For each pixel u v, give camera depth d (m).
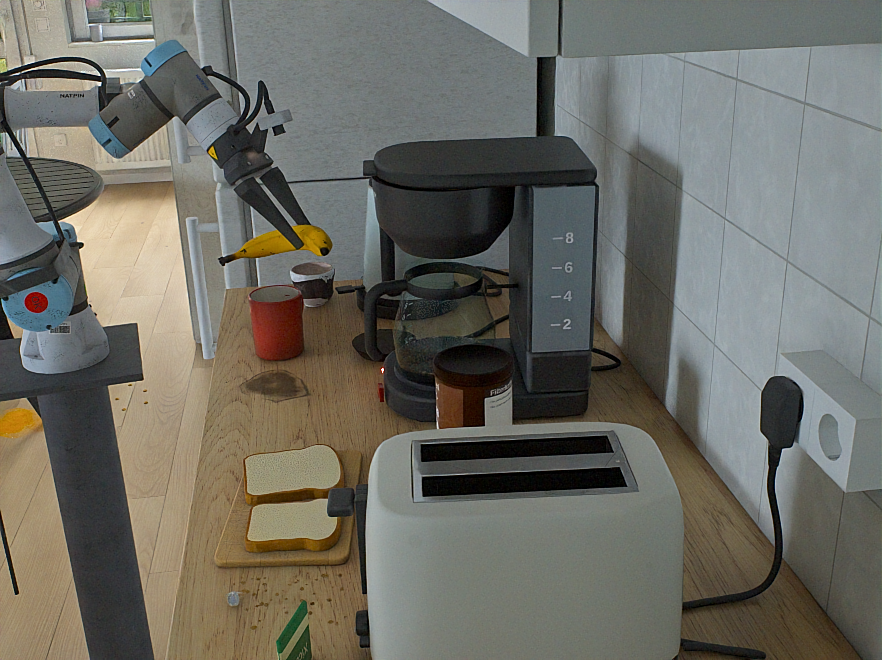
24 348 1.513
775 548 0.952
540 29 0.560
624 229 1.463
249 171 1.304
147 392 3.561
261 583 1.015
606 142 1.517
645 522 0.788
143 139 1.332
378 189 1.243
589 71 1.576
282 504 1.110
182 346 3.940
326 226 1.855
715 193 1.127
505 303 1.727
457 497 0.805
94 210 5.863
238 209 1.821
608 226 1.541
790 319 0.972
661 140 1.283
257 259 1.861
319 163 1.809
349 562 1.044
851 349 0.865
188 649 0.926
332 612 0.970
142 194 6.180
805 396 0.868
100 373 1.500
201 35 1.701
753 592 0.966
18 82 4.725
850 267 0.856
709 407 1.194
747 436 1.092
